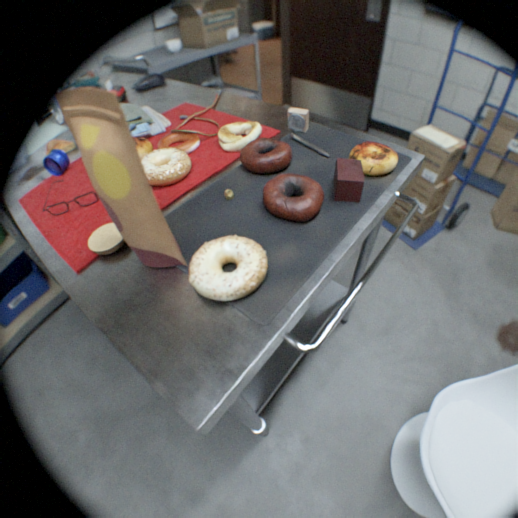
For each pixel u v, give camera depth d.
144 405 1.149
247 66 3.736
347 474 1.019
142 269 0.445
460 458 0.672
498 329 1.377
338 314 0.422
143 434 1.081
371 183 0.578
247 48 4.412
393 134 2.493
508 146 1.715
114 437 1.065
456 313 1.431
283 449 1.069
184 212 0.520
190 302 0.411
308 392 1.199
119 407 1.137
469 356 1.295
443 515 0.914
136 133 0.660
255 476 1.011
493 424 0.734
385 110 2.377
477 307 1.453
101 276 0.436
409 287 1.523
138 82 0.918
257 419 0.769
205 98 0.853
